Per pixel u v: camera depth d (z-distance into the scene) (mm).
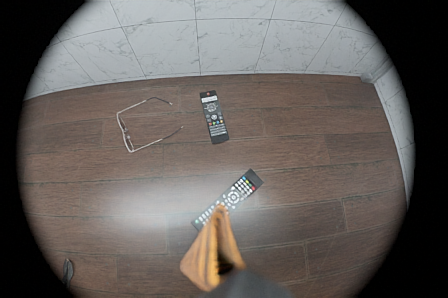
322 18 362
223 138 468
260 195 447
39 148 470
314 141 491
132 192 443
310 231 423
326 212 436
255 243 414
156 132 490
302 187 454
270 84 542
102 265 390
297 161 474
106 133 487
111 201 435
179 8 337
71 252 394
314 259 403
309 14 355
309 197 447
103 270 387
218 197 423
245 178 438
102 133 487
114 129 491
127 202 435
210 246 123
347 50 455
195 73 536
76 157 465
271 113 513
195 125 498
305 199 445
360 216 433
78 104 513
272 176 461
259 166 468
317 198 446
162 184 450
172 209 433
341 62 505
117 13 326
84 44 383
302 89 540
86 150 472
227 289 67
